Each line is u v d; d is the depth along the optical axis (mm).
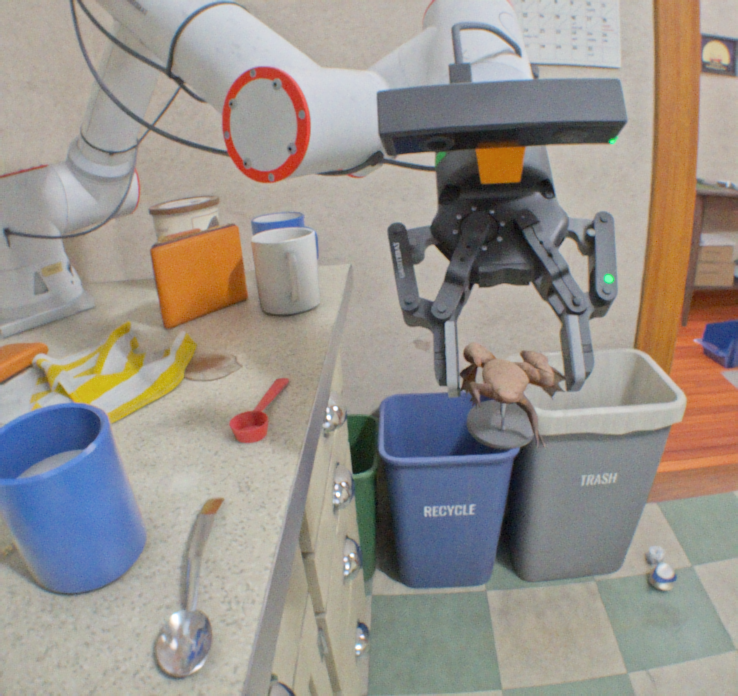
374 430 1406
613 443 1108
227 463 383
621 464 1135
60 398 462
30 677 207
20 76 809
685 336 2684
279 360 543
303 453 395
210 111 1131
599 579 1306
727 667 976
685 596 1198
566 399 1365
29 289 687
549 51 1045
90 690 206
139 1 356
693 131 1085
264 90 317
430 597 1316
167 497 348
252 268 1290
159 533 314
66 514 242
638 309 1301
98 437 262
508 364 280
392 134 247
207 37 339
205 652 229
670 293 1259
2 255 666
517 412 294
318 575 589
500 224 304
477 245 294
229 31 337
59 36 915
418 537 1245
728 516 1438
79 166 706
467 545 1256
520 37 351
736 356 2287
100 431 269
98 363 506
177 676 212
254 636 244
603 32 1016
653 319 1291
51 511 237
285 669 399
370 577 1380
